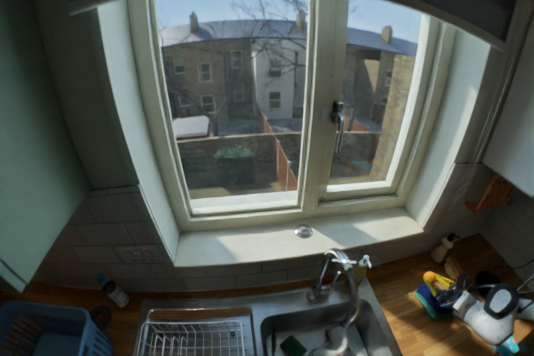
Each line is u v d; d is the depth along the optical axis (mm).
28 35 211
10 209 215
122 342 567
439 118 612
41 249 274
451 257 760
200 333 637
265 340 755
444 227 797
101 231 547
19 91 221
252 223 802
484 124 499
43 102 283
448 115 568
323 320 787
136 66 438
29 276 234
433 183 686
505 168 481
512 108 418
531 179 387
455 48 461
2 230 196
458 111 521
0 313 377
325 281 804
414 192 801
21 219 236
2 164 201
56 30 246
